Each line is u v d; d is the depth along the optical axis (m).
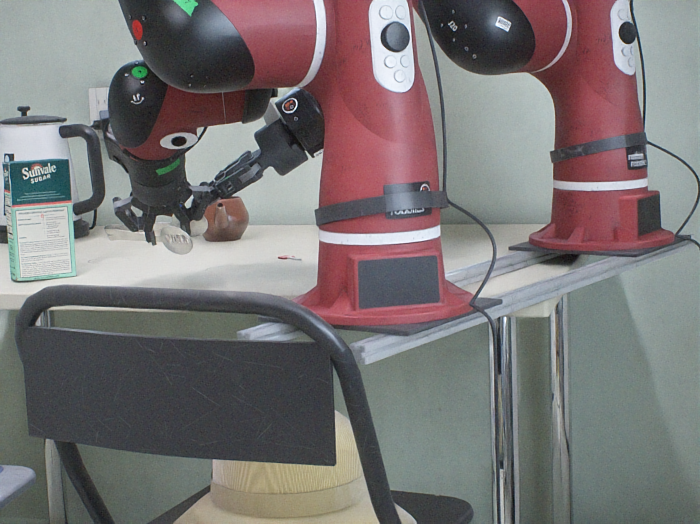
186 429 1.349
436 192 1.493
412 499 1.713
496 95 2.426
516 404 1.800
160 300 1.335
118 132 1.691
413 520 1.626
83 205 2.466
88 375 1.397
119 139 1.705
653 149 2.368
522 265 1.946
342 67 1.475
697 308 2.389
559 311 2.362
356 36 1.455
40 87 2.663
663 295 2.402
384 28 1.449
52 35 2.639
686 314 2.396
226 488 1.560
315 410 1.303
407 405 2.561
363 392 1.314
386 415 2.575
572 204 1.948
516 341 1.790
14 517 2.830
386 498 1.377
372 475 1.360
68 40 2.632
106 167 2.652
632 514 2.477
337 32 1.477
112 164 2.647
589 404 2.467
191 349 1.333
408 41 1.456
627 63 1.928
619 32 1.921
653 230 1.974
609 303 2.429
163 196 1.804
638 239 1.923
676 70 2.337
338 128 1.478
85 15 2.614
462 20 1.822
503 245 2.184
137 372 1.363
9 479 1.862
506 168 2.442
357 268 1.449
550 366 2.388
